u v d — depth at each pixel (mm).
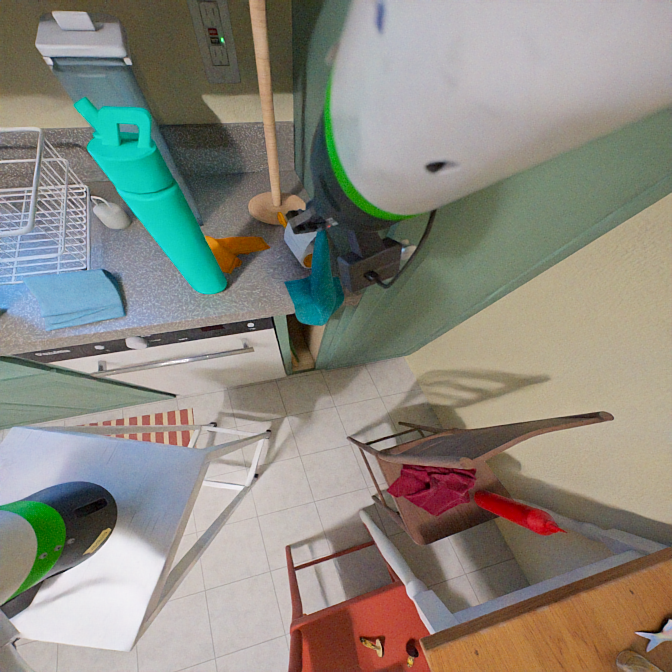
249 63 430
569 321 598
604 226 448
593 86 50
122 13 356
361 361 1216
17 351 405
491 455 377
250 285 458
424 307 664
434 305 665
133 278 448
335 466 1167
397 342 986
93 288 408
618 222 444
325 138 121
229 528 1041
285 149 563
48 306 398
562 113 57
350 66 81
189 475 351
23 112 432
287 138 542
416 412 1301
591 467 656
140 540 317
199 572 976
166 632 900
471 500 744
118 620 285
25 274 411
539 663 387
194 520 1045
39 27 284
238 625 920
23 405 778
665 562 457
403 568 648
